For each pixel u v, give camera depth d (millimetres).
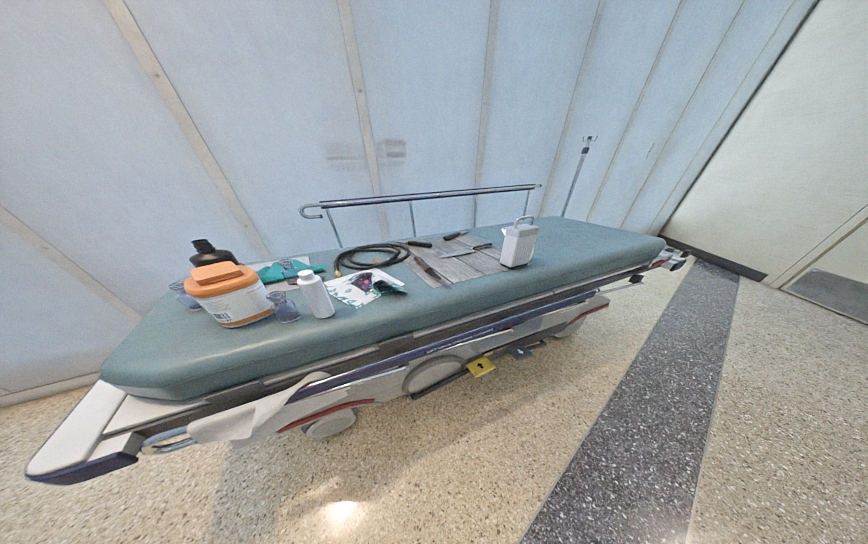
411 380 879
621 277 1066
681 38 1377
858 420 940
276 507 738
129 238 902
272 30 749
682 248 2551
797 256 1717
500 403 1032
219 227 999
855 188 1477
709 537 664
